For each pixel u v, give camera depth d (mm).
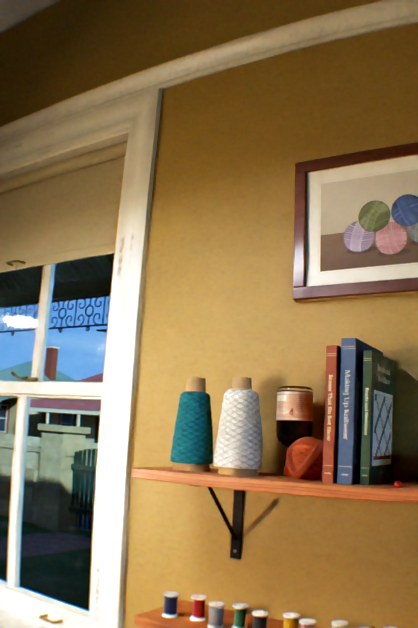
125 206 1476
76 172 1701
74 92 1721
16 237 1789
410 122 1126
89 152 1645
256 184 1294
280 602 1069
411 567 957
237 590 1121
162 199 1431
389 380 995
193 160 1405
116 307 1423
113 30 1693
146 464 1299
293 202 1235
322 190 1190
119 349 1392
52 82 1799
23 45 1963
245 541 1136
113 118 1577
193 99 1449
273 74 1332
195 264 1338
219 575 1149
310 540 1067
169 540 1228
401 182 1101
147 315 1382
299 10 1331
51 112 1720
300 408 1044
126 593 1258
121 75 1620
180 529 1219
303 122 1261
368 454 880
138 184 1462
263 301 1226
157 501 1264
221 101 1398
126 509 1297
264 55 1348
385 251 1093
